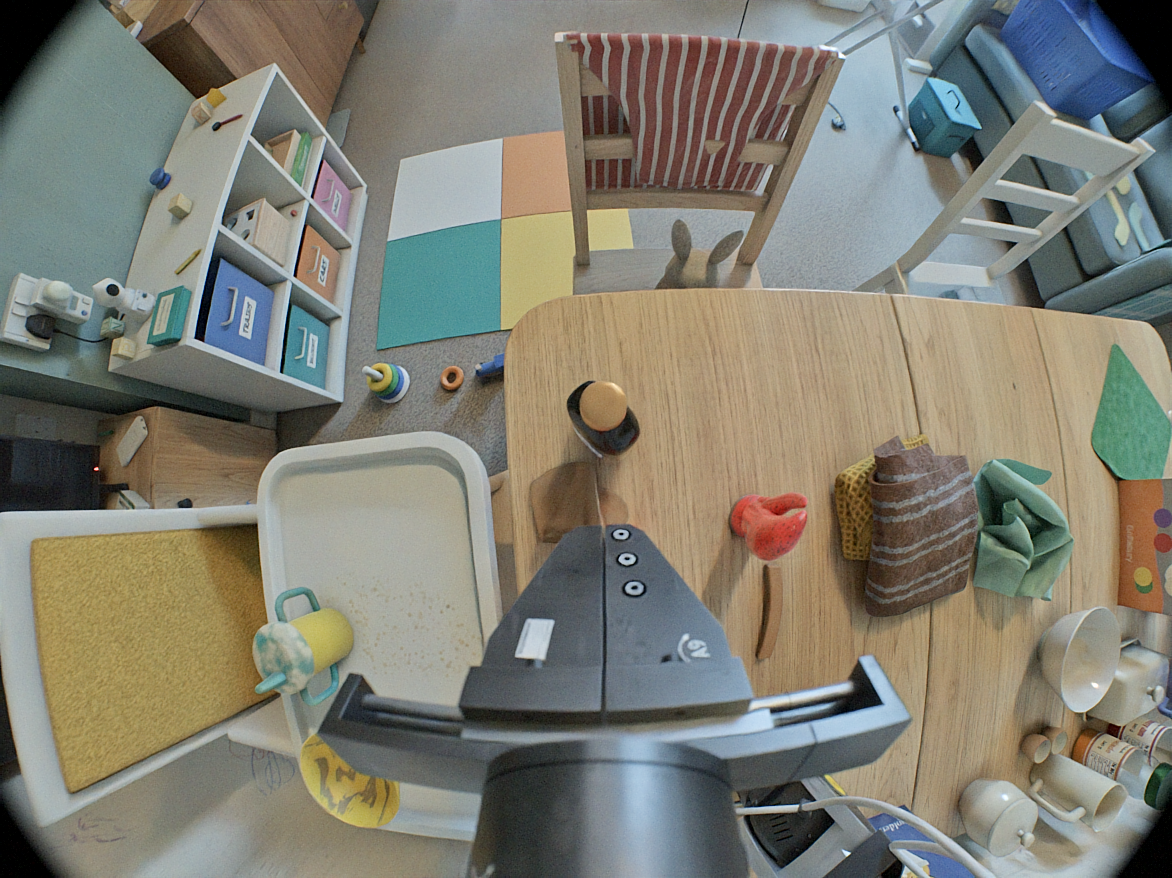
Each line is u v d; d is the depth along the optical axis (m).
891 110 1.249
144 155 0.587
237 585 0.464
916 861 0.245
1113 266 0.723
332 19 1.054
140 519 0.341
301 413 1.187
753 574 0.371
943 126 1.065
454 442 0.368
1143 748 0.247
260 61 0.778
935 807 0.319
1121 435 0.355
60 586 0.232
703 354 0.396
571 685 0.082
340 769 0.335
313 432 1.177
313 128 0.896
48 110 0.352
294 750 0.367
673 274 0.522
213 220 0.597
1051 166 0.812
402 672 0.363
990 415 0.373
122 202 0.561
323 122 1.155
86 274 0.509
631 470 0.387
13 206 0.341
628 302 0.405
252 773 0.558
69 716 0.208
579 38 0.314
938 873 0.222
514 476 0.391
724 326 0.398
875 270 1.161
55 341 0.460
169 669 0.329
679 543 0.378
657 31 1.335
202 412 0.892
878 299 0.395
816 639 0.359
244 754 0.611
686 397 0.392
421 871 0.407
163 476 0.693
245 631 0.458
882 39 1.314
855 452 0.378
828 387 0.386
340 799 0.312
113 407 0.700
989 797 0.278
